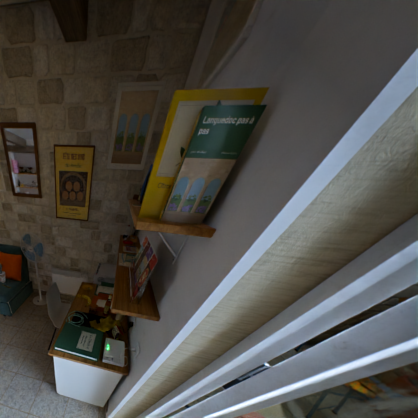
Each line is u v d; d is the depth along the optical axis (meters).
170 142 0.382
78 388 1.277
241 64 0.460
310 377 0.356
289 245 0.279
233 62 0.509
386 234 0.241
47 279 2.626
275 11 0.367
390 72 0.170
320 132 0.223
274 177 0.278
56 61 1.187
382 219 0.233
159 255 0.845
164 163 0.407
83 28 1.026
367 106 0.182
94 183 1.618
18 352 1.850
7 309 2.181
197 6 0.937
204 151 0.355
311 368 0.354
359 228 0.244
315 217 0.249
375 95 0.177
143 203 0.474
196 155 0.362
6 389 1.514
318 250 0.274
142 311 0.670
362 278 0.253
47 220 1.988
